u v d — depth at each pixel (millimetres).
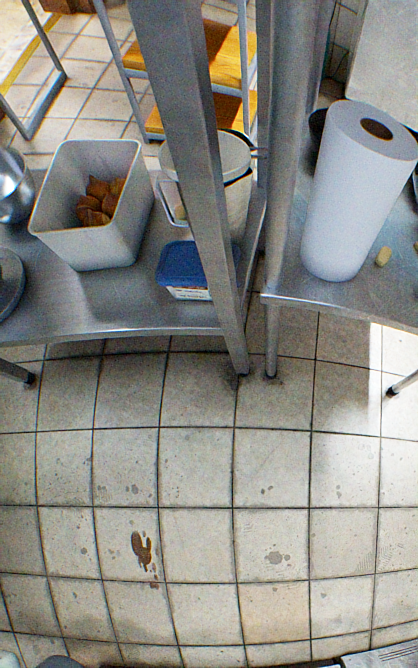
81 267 272
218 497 693
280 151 114
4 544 427
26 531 461
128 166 225
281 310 693
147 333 379
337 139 126
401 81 414
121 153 198
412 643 881
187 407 636
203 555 689
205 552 690
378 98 486
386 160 139
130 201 238
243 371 639
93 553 559
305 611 812
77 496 530
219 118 418
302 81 66
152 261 340
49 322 277
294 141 108
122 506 590
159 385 597
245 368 619
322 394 769
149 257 336
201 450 664
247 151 220
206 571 694
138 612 619
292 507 770
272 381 713
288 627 796
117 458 573
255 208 393
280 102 77
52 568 502
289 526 772
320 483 793
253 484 725
